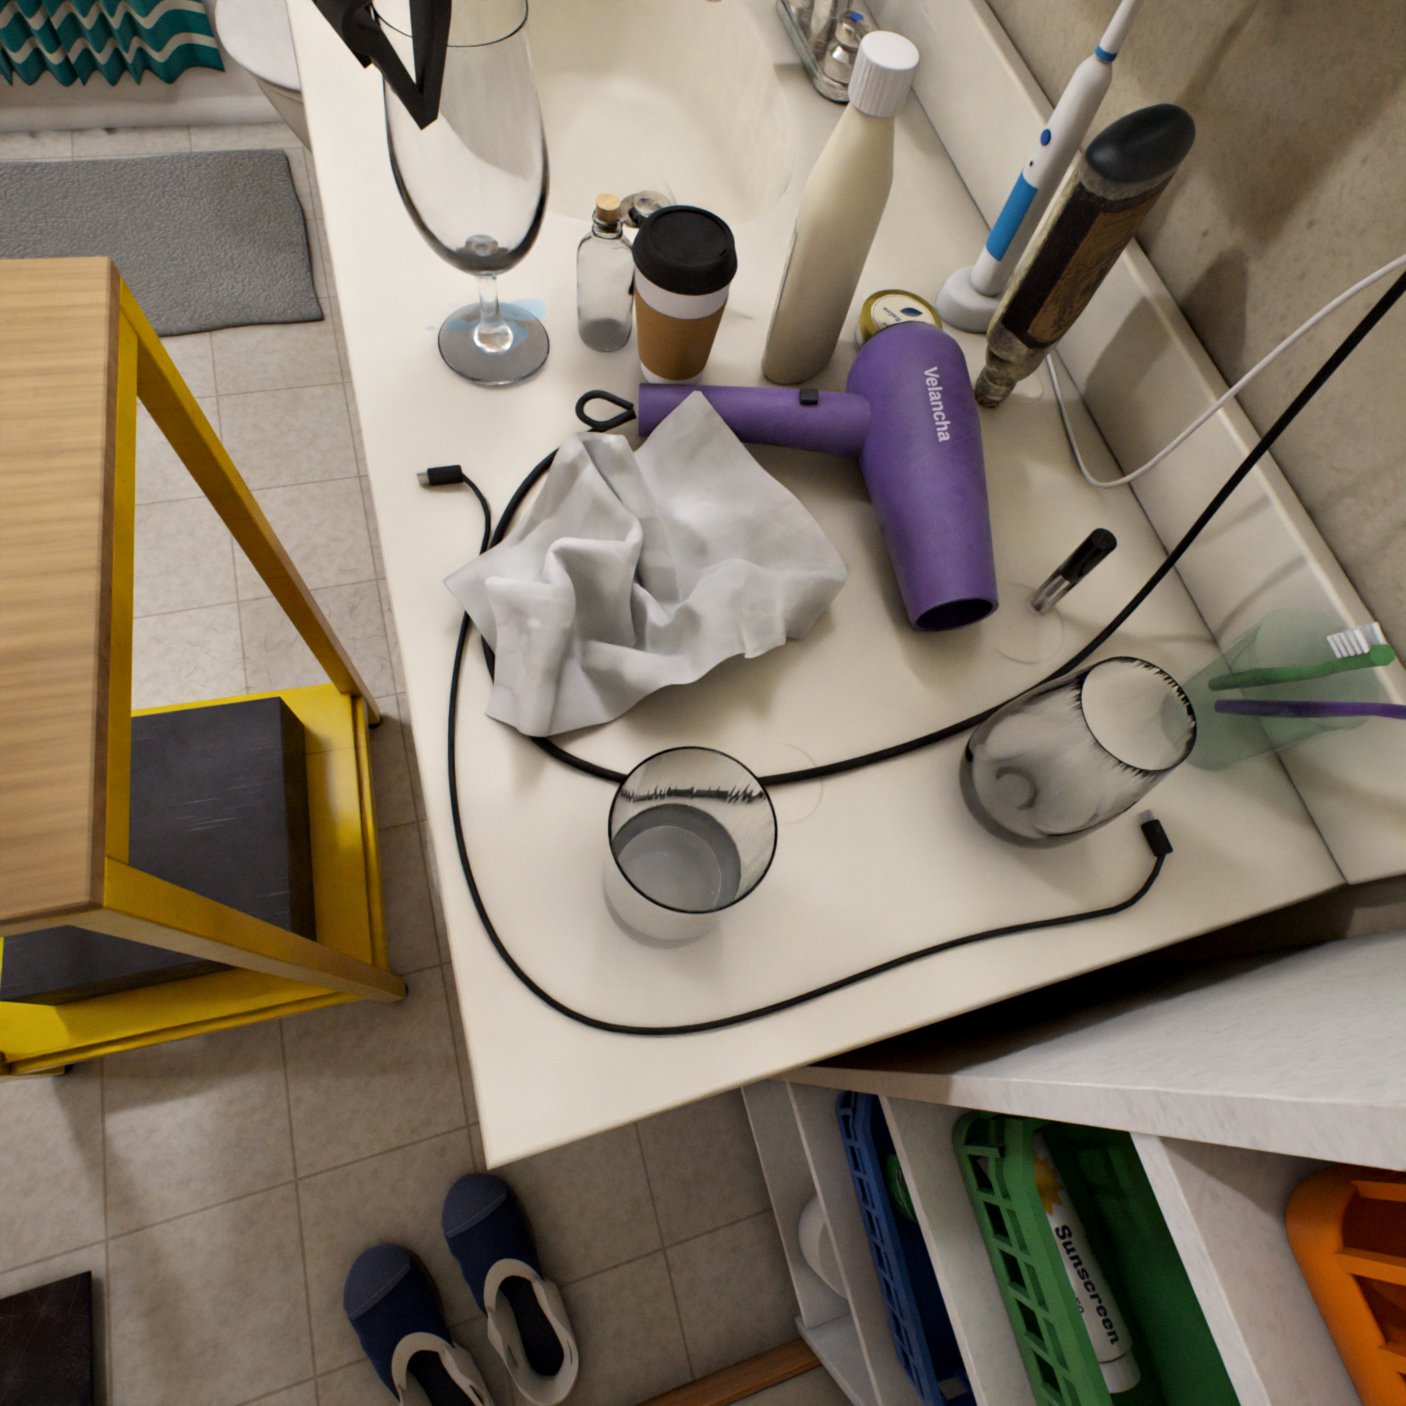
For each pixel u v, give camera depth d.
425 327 0.573
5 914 0.415
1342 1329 0.286
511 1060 0.407
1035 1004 0.709
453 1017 1.196
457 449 0.538
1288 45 0.458
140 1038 1.016
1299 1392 0.288
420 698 0.471
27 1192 1.052
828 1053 0.430
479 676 0.481
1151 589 0.528
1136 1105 0.316
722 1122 1.193
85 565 0.490
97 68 1.640
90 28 1.547
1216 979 0.530
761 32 0.761
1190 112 0.523
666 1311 1.097
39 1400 0.960
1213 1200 0.308
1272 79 0.470
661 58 0.880
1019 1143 0.489
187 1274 1.043
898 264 0.666
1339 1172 0.304
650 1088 0.411
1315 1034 0.310
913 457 0.502
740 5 0.775
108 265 0.576
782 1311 1.115
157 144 1.755
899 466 0.507
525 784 0.460
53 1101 1.092
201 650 1.350
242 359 1.578
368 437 0.532
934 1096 0.503
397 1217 1.096
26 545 0.490
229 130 1.800
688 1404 1.009
